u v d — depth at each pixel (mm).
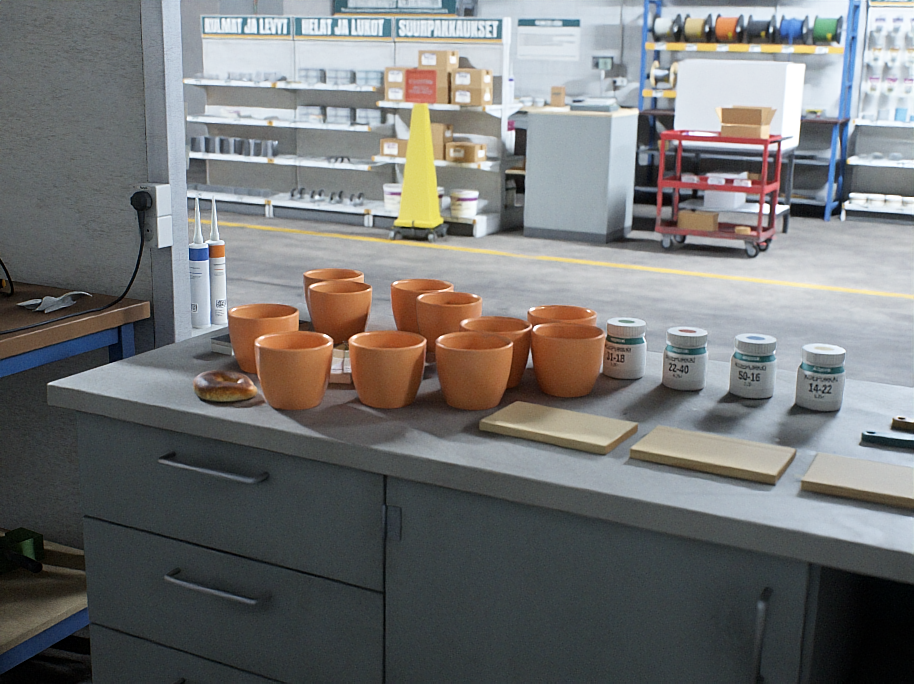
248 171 10768
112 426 1910
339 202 10092
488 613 1647
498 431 1707
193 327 3050
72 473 3043
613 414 1808
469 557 1642
